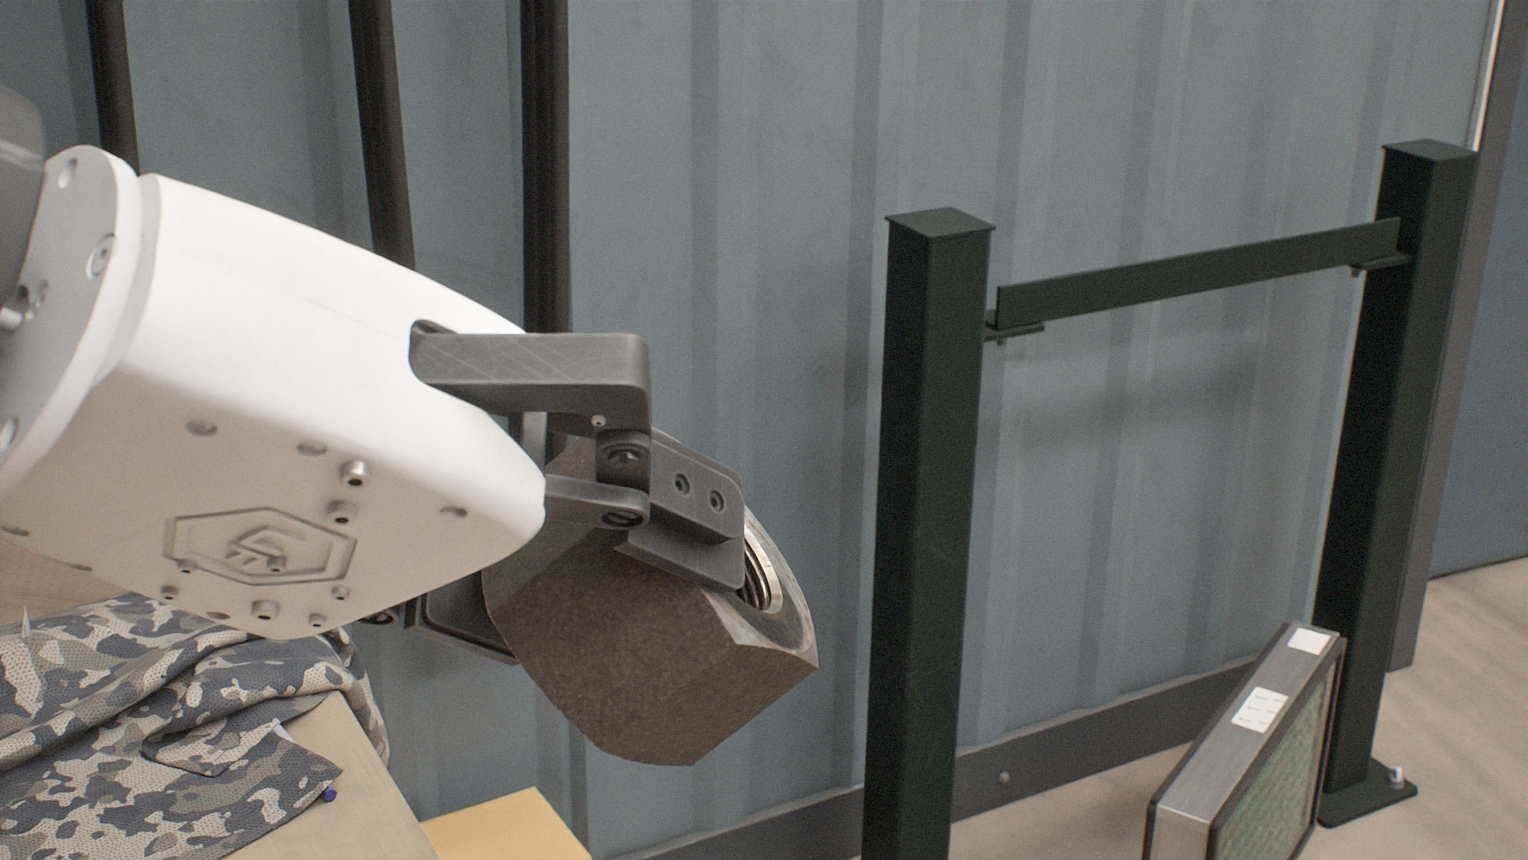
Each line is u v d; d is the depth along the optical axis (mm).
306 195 1608
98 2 1341
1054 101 2009
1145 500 2325
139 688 909
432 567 366
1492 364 2873
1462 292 2477
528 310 1690
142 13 1475
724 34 1753
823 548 2071
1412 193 2081
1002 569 2218
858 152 1895
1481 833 2331
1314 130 2240
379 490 335
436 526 349
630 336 347
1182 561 2406
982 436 2133
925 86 1913
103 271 306
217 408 309
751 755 2129
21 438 302
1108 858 2266
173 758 878
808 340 1953
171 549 357
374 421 326
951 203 1987
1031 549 2248
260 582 371
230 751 883
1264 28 2134
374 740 1007
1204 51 2099
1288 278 2313
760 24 1783
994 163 1998
